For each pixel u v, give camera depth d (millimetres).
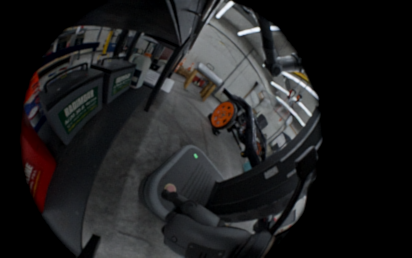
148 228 308
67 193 99
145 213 364
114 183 381
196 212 75
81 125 239
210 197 337
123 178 426
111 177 390
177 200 105
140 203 389
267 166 189
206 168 447
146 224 321
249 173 262
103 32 788
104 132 304
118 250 123
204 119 1491
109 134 313
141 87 647
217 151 1116
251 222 610
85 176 180
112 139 311
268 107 3898
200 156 477
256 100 3928
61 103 97
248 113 1030
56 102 75
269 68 136
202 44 2627
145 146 625
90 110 263
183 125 1026
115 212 287
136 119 721
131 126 655
